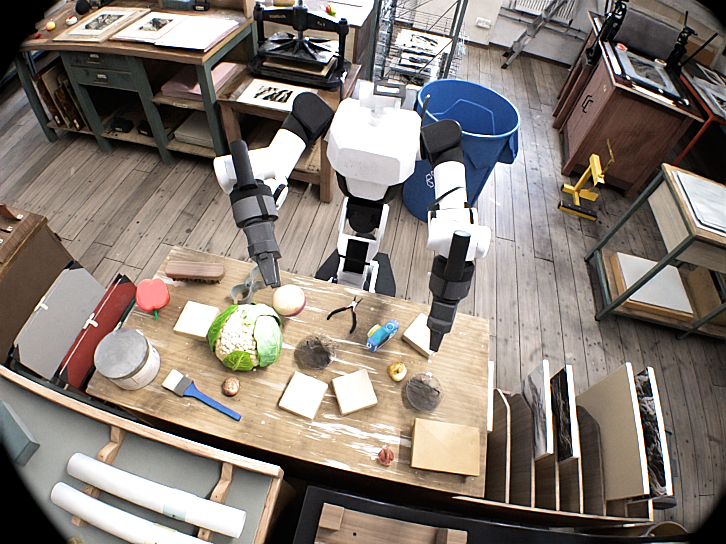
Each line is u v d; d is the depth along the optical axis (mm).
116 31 1942
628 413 1052
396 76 2783
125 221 2231
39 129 2663
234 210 726
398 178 1101
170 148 2445
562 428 1134
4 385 782
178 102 2162
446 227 719
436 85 2238
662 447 964
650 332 2258
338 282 1419
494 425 1262
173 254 1094
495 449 1198
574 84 3257
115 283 1293
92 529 651
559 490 1162
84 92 2187
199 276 1017
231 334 840
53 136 2555
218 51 2010
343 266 1433
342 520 741
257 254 689
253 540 706
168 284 1032
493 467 1173
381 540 727
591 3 3977
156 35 1907
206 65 1919
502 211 2741
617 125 2663
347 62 2331
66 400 741
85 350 1150
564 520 1163
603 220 2853
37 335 1159
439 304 769
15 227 1166
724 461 1766
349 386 906
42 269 1317
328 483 1396
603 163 2936
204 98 2067
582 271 2491
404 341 1026
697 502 1621
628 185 2993
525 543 760
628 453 1002
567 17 4097
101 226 2184
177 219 2295
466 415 926
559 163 3238
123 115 2604
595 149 2871
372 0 2653
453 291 747
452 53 2305
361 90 945
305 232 2369
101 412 743
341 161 1082
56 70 2197
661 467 941
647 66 2708
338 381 909
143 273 2034
